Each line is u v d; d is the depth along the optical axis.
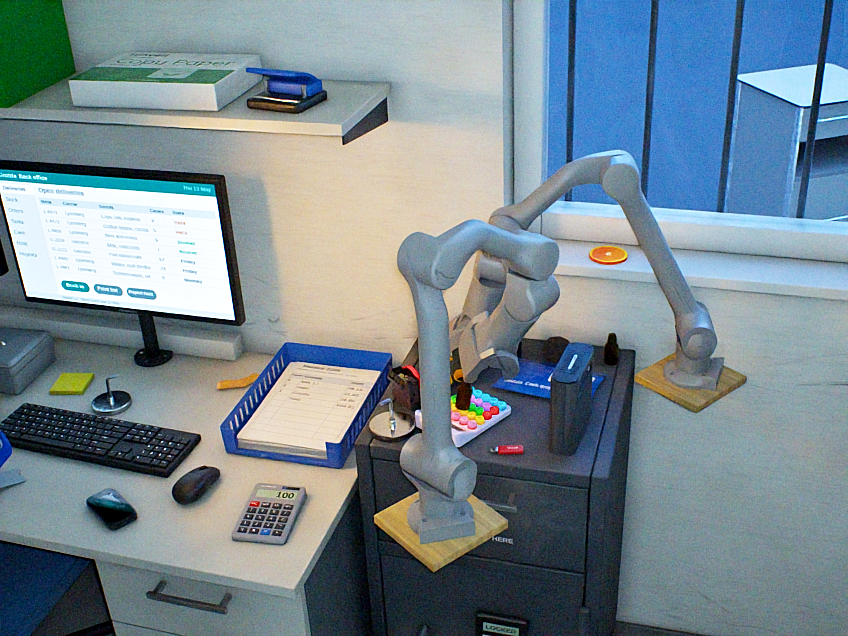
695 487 2.179
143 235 2.102
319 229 2.138
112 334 2.376
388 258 2.124
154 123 1.807
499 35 1.833
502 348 1.655
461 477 1.490
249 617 1.764
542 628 1.897
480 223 1.408
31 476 1.945
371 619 2.104
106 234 2.129
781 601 2.261
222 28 1.982
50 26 1.992
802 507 2.126
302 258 2.186
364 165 2.036
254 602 1.740
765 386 2.016
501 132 1.920
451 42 1.865
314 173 2.078
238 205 2.168
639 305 2.010
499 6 1.808
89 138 2.195
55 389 2.208
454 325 1.943
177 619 1.825
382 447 1.793
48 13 1.982
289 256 2.193
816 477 2.082
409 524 1.566
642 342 2.048
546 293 1.550
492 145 1.938
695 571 2.289
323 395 2.114
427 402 1.461
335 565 1.849
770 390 2.017
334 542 1.831
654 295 1.991
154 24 2.019
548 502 1.748
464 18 1.836
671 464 2.168
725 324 1.977
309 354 2.245
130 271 2.158
